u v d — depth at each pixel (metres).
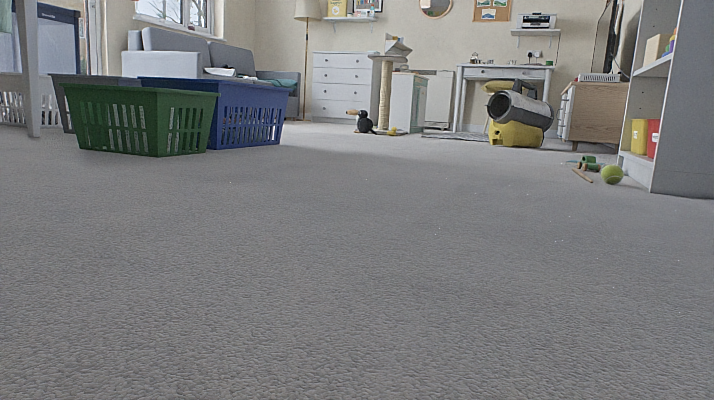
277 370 0.353
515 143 3.178
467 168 1.782
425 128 5.943
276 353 0.377
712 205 1.255
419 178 1.432
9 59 2.887
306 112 6.488
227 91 1.872
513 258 0.671
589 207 1.114
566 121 3.385
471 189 1.279
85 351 0.363
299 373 0.351
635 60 1.937
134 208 0.832
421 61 5.847
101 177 1.120
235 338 0.397
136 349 0.370
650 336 0.448
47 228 0.680
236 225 0.759
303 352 0.381
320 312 0.457
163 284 0.502
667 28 1.883
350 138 3.154
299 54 6.397
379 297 0.502
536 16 5.044
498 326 0.450
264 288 0.508
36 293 0.461
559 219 0.957
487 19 5.504
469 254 0.678
